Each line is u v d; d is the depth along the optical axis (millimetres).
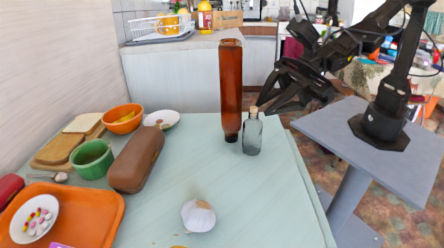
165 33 887
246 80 2441
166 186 330
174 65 889
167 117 523
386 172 391
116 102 845
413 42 384
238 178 346
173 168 370
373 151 462
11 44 314
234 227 262
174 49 850
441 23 1787
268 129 479
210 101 983
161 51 854
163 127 479
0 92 298
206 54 864
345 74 1110
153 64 886
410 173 376
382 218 920
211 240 245
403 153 441
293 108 344
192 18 1289
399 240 778
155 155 363
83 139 419
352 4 1997
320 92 299
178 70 902
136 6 983
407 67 412
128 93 961
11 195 252
